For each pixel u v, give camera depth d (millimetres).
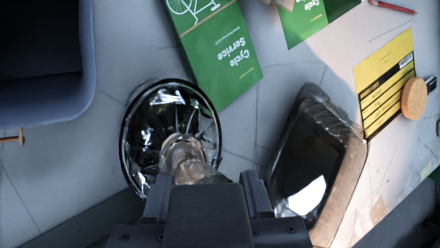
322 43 520
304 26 499
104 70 393
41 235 390
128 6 391
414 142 679
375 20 562
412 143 677
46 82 316
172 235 97
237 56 431
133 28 399
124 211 431
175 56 427
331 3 513
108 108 404
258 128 499
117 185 426
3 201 368
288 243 124
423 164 712
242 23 425
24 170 373
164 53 421
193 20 398
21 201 377
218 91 429
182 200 113
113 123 410
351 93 567
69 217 407
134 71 409
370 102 591
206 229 99
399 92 624
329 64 534
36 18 346
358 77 566
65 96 275
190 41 401
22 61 348
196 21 400
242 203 111
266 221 137
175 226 101
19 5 335
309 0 495
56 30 358
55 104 263
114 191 426
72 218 404
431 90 654
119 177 426
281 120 514
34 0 341
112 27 388
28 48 348
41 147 377
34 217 387
